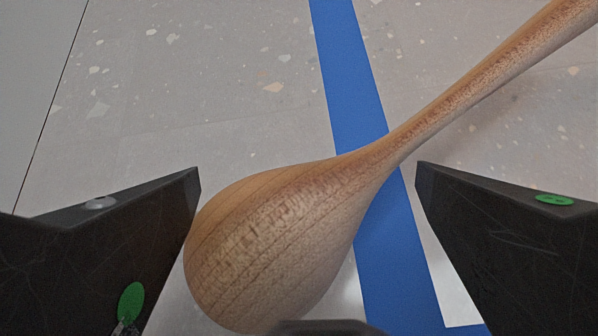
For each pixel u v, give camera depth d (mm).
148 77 225
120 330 73
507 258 71
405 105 186
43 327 55
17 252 50
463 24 211
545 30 117
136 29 253
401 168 167
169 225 93
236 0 254
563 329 59
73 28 257
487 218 77
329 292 143
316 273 92
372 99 191
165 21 253
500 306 75
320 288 95
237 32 236
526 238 66
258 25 237
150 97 215
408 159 169
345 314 138
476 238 81
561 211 60
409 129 107
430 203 102
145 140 198
